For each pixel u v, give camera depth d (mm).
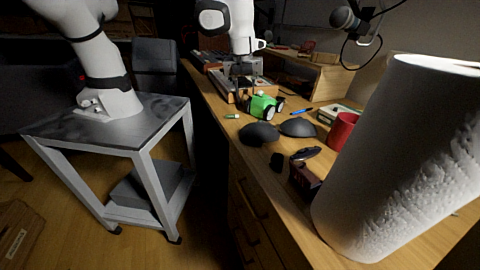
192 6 1259
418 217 176
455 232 311
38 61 3176
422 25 589
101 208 780
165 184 835
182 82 1659
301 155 436
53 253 828
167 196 839
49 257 813
